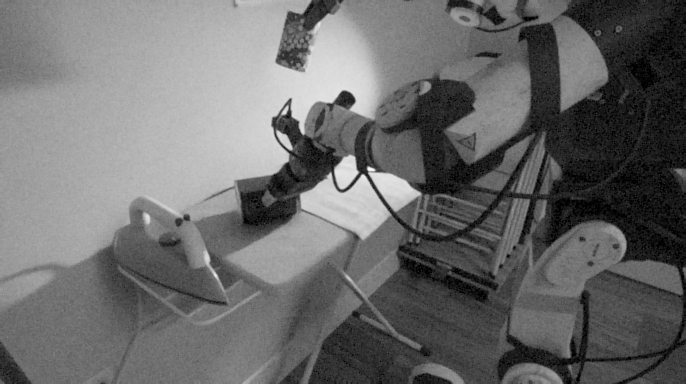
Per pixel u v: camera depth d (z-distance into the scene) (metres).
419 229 2.128
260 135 1.183
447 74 1.872
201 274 0.743
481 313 1.950
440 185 0.510
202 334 1.225
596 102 0.591
